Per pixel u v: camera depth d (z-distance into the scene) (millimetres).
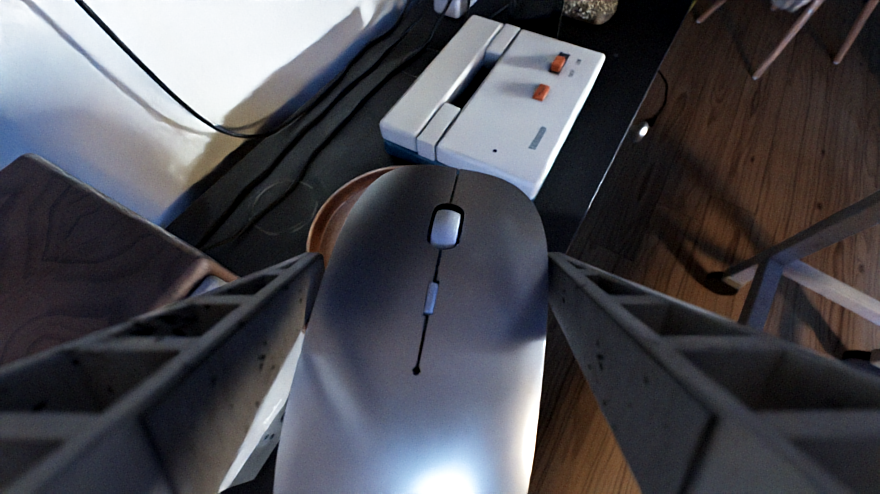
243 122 467
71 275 148
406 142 400
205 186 464
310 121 473
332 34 525
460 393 73
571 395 785
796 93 1224
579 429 753
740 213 998
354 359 76
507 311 79
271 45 449
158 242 155
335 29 525
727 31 1396
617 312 60
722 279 831
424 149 393
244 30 410
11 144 288
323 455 72
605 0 548
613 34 558
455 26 576
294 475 74
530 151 372
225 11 382
